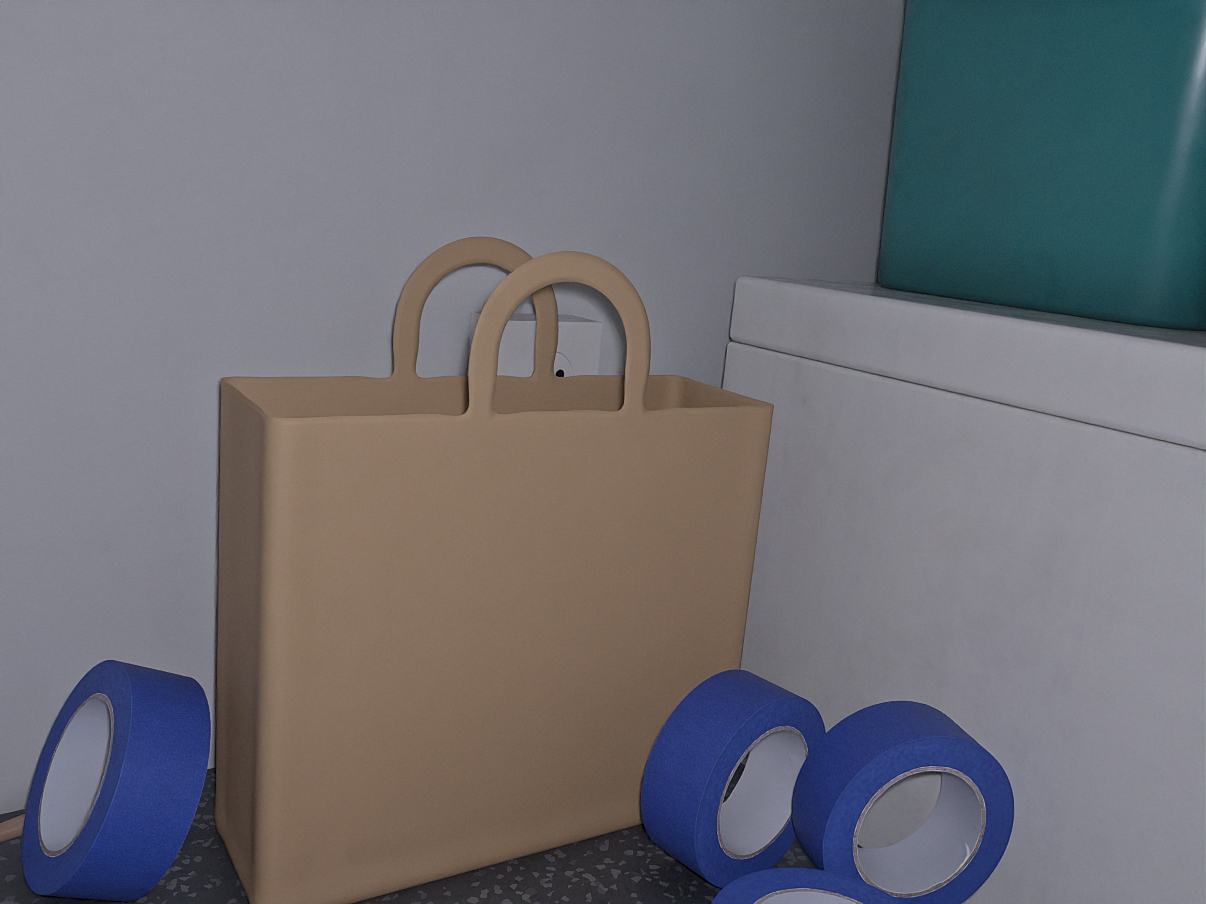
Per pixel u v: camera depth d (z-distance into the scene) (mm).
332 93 648
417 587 554
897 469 680
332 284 675
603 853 645
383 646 552
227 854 610
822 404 730
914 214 765
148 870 527
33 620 620
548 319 679
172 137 603
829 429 726
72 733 582
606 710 641
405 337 631
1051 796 602
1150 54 619
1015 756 620
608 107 760
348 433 515
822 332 727
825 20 857
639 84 771
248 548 542
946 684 658
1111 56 638
